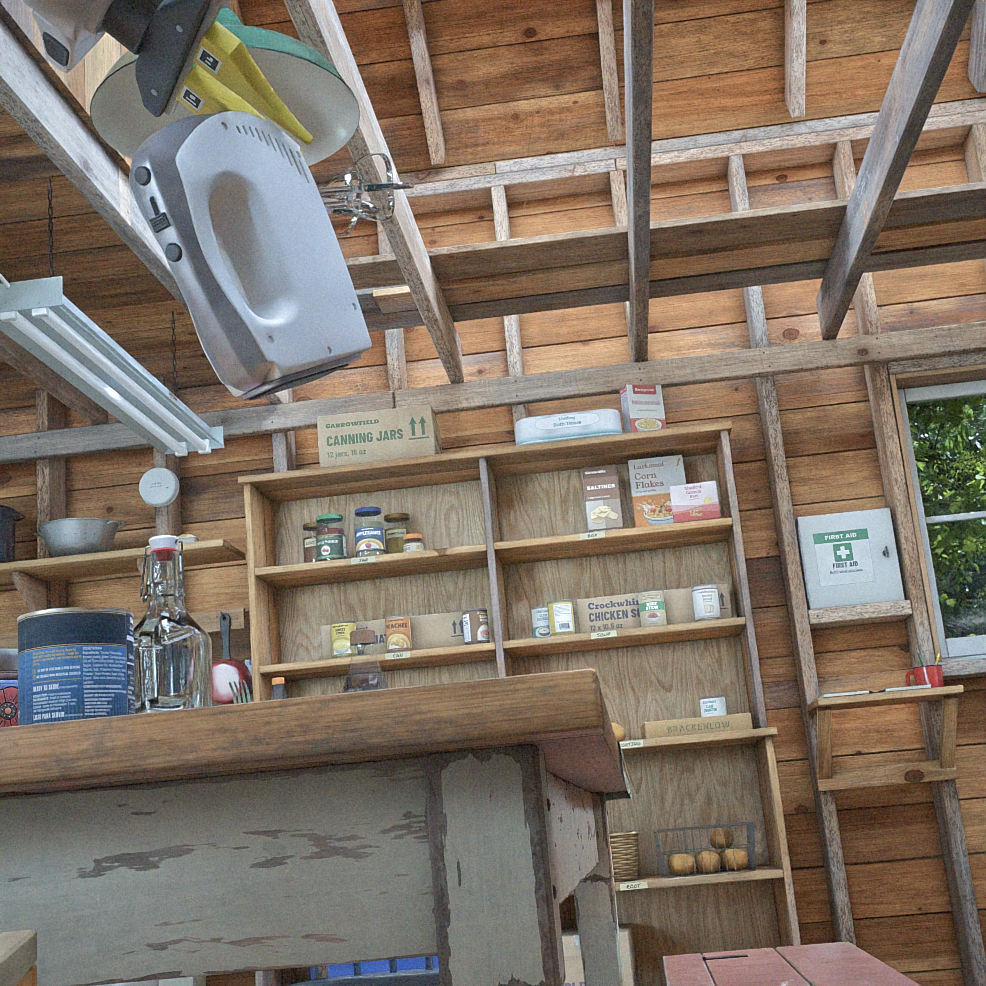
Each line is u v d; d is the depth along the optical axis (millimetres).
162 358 4589
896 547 4452
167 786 854
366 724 748
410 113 4794
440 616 4290
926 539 4477
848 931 4118
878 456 4578
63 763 760
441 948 795
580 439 4234
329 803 841
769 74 4716
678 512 4218
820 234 4069
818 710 4053
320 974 2452
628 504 4473
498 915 796
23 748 764
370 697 751
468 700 745
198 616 4522
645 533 4168
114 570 4544
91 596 4754
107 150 3161
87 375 3506
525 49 4657
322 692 4435
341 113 1922
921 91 2968
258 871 836
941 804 4217
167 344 4471
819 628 4470
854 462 4590
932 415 14095
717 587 4217
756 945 4128
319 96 1926
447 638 4271
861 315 4603
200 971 826
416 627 4288
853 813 4336
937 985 4199
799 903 4293
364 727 748
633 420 4358
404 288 4223
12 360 4040
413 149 4876
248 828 843
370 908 825
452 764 818
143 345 4461
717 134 4745
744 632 4157
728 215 3911
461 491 4541
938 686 4163
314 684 4444
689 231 3963
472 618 4195
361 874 830
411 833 832
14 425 4928
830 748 4134
